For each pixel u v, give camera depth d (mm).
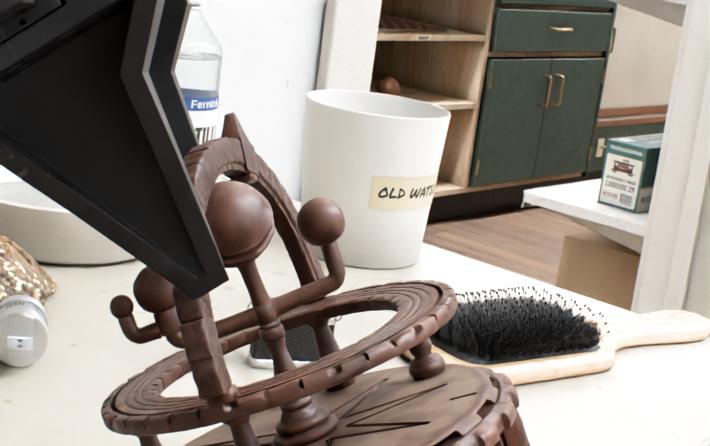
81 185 336
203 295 346
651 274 2262
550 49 4619
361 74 1346
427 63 4512
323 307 437
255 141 1280
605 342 817
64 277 844
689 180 2188
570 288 2747
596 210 2521
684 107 2192
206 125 1037
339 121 926
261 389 352
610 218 2492
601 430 709
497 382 405
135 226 340
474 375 410
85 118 332
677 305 2224
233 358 743
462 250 4138
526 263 4086
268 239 392
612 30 4909
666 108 5538
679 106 2197
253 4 1231
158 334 395
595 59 4868
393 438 375
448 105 4291
